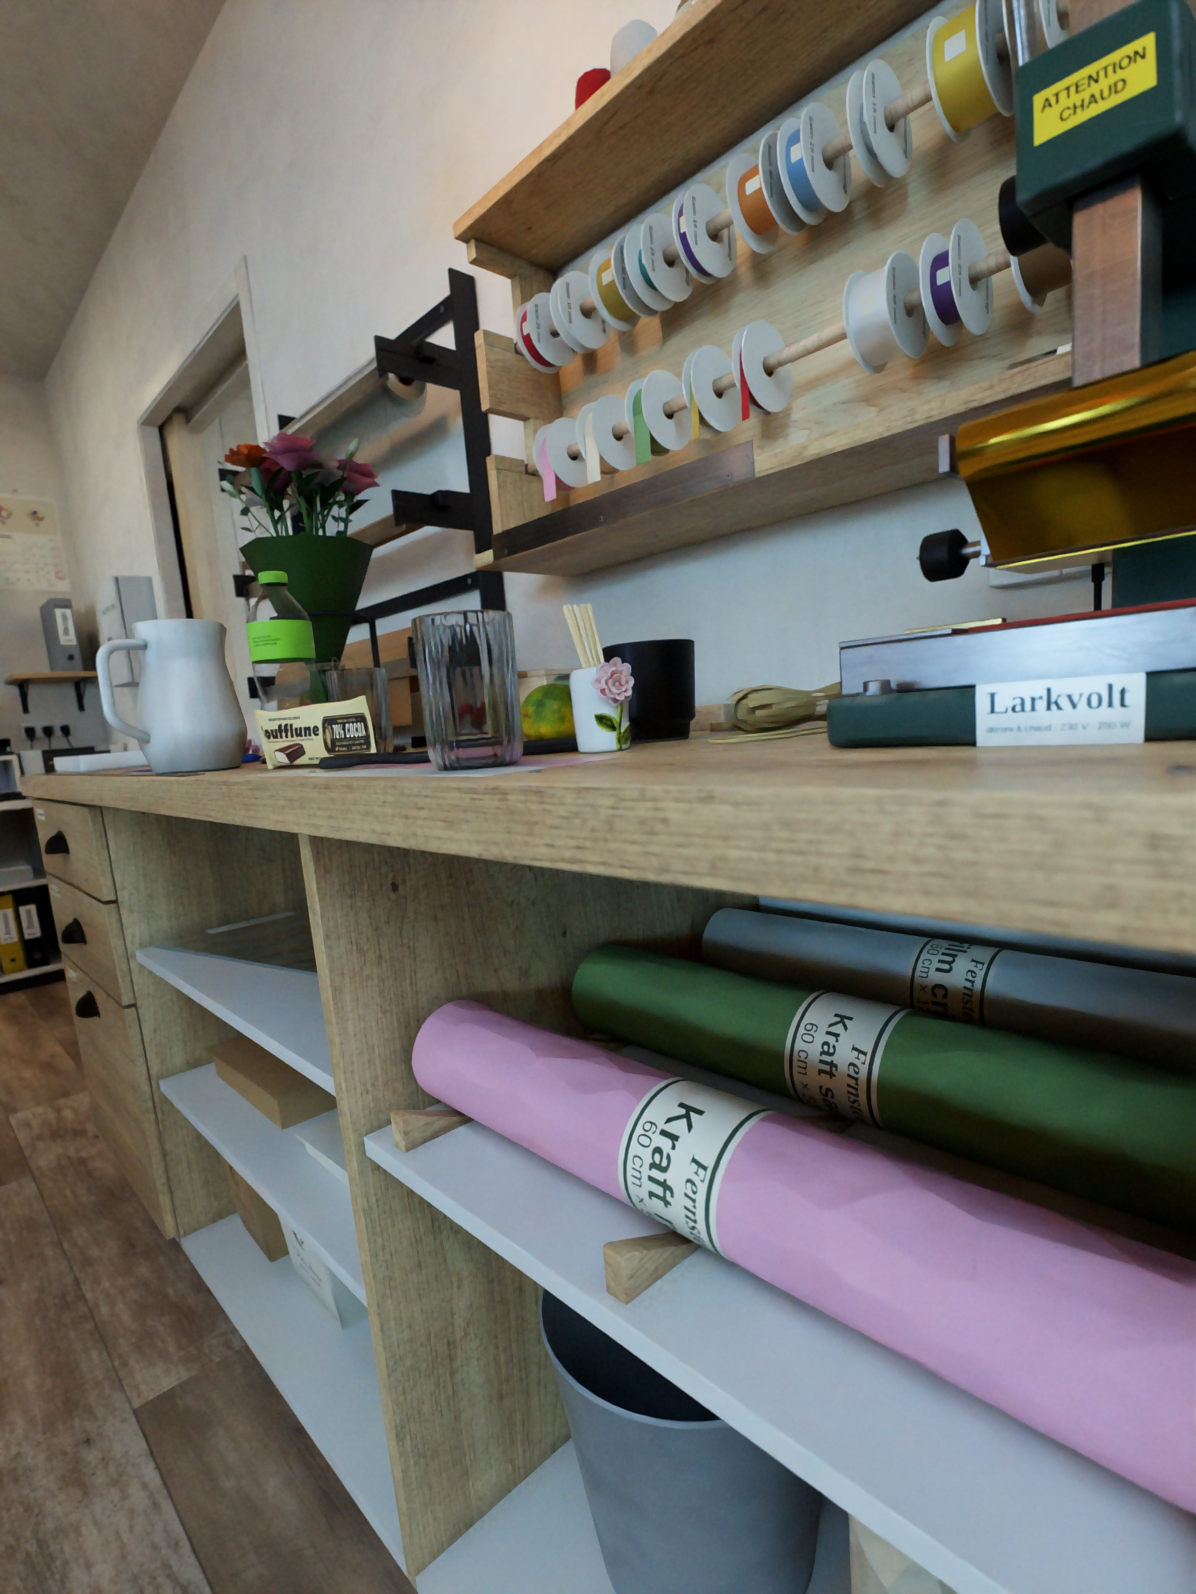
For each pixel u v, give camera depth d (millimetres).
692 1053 711
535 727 806
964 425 384
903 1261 372
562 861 359
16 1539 924
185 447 2686
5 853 3523
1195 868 186
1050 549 403
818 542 948
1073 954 795
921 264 690
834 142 763
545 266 1161
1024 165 376
